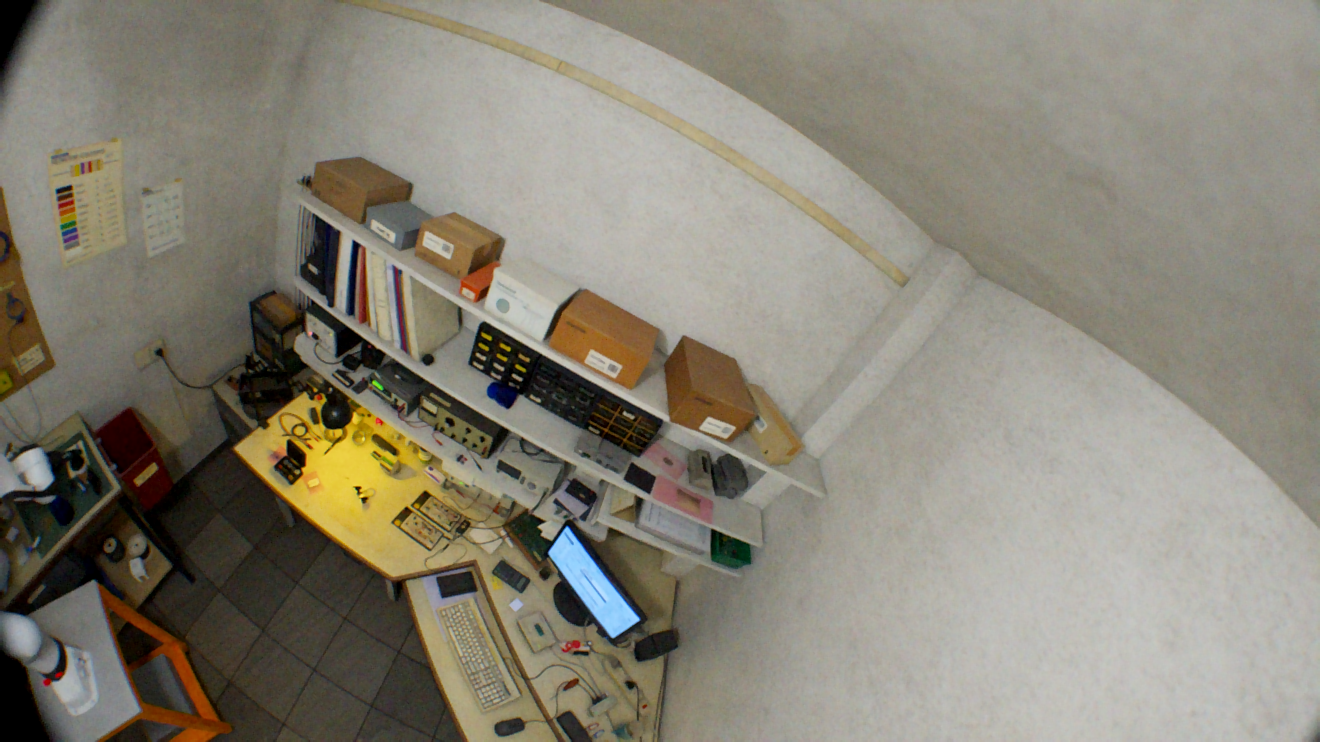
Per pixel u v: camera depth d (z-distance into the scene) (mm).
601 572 1233
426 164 1127
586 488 1488
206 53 421
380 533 1185
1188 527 244
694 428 1113
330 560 1396
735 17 479
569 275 1298
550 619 1338
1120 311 379
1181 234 161
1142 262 250
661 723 1188
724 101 1000
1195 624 160
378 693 1064
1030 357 728
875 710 590
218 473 1174
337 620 1199
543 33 915
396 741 930
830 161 1053
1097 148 198
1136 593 282
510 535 1538
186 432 960
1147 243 220
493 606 1251
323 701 853
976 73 257
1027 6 136
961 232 800
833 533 1097
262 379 1229
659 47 902
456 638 1110
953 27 219
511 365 1276
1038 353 708
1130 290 314
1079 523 449
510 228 1231
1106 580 345
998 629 485
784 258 1212
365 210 951
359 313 1072
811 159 1057
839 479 1217
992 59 220
